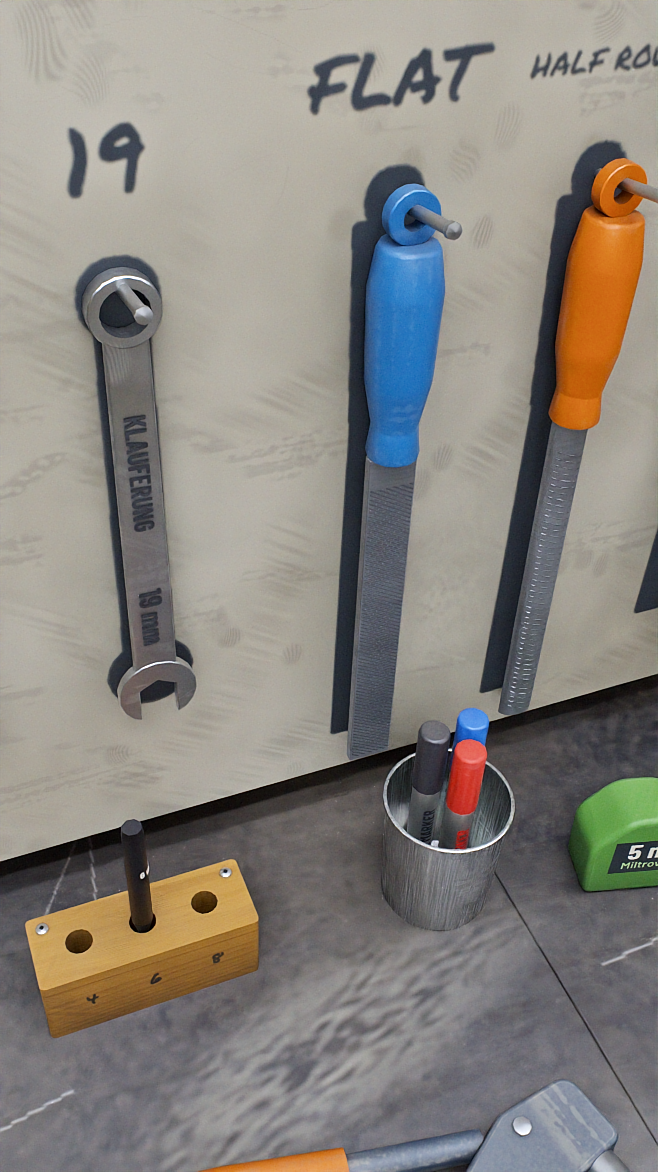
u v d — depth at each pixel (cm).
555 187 50.4
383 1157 56.2
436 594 64.4
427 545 61.7
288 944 67.1
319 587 60.6
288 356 50.7
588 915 69.4
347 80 43.8
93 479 50.9
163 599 55.2
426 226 46.7
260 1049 62.2
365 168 46.4
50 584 53.7
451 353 54.1
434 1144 56.8
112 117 41.4
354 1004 64.4
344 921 68.4
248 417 52.0
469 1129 59.3
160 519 52.2
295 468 54.9
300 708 66.2
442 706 71.3
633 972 66.6
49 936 61.3
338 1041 62.7
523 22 45.1
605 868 68.8
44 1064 61.1
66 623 55.5
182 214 44.7
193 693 59.7
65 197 42.6
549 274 53.3
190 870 70.7
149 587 54.4
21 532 51.2
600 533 66.5
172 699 61.7
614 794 68.4
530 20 45.1
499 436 58.6
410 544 61.1
